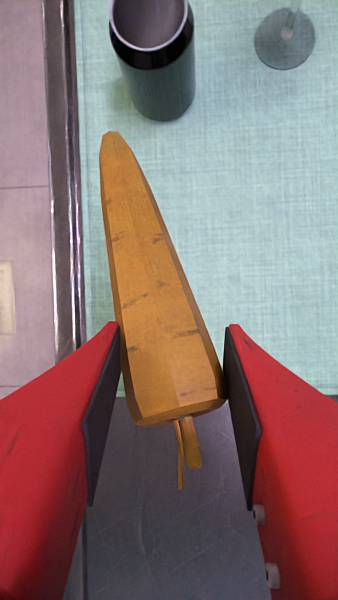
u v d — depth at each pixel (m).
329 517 0.064
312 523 0.064
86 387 0.100
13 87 1.263
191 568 0.431
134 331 0.131
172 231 0.425
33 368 1.270
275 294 0.417
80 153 0.432
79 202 0.435
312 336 0.415
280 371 0.109
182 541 0.432
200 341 0.129
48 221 1.260
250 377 0.107
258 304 0.419
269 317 0.418
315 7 0.411
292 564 0.063
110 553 0.438
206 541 0.430
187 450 0.128
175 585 0.433
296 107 0.414
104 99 0.429
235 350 0.123
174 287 0.137
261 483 0.085
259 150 0.417
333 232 0.412
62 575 0.075
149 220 0.149
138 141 0.427
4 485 0.069
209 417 0.427
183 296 0.136
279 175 0.416
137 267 0.139
